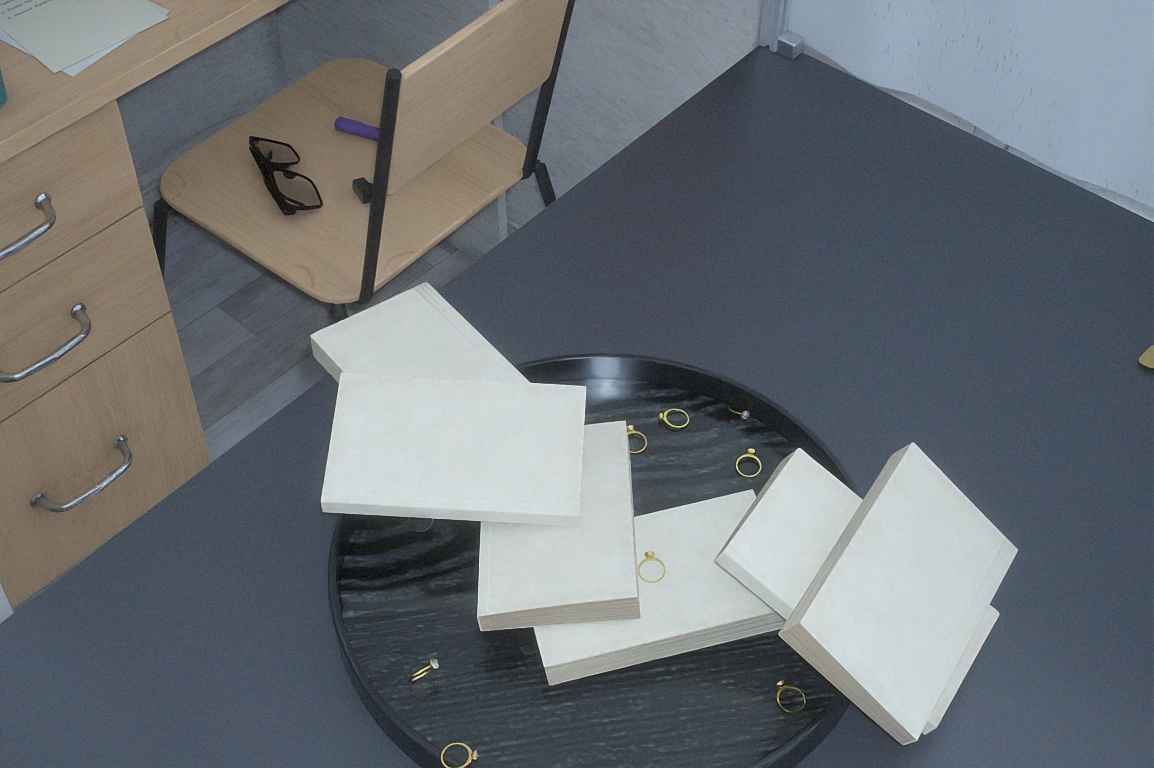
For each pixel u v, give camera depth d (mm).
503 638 1103
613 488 1139
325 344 1225
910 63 1487
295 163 2110
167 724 1067
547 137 2431
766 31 1544
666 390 1254
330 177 2117
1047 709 1072
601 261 1360
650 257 1363
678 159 1447
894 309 1321
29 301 1865
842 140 1464
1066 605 1127
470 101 1835
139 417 2113
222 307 2592
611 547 1095
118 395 2061
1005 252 1365
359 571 1141
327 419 1243
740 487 1190
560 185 2478
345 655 1069
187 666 1096
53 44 1809
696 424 1231
